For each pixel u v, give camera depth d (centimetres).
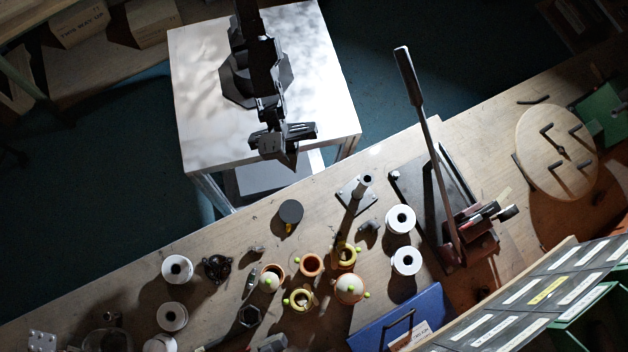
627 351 37.4
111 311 88.4
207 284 91.7
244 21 70.0
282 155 73.0
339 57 214.0
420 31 222.2
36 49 212.4
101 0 180.2
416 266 91.2
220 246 94.6
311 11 112.8
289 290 92.0
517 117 117.4
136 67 187.3
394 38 219.6
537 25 230.1
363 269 94.0
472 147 113.5
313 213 97.8
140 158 192.6
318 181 100.3
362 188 88.5
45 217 181.1
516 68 217.8
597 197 108.3
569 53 224.8
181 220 183.9
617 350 34.9
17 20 119.7
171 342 85.0
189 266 91.8
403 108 205.7
